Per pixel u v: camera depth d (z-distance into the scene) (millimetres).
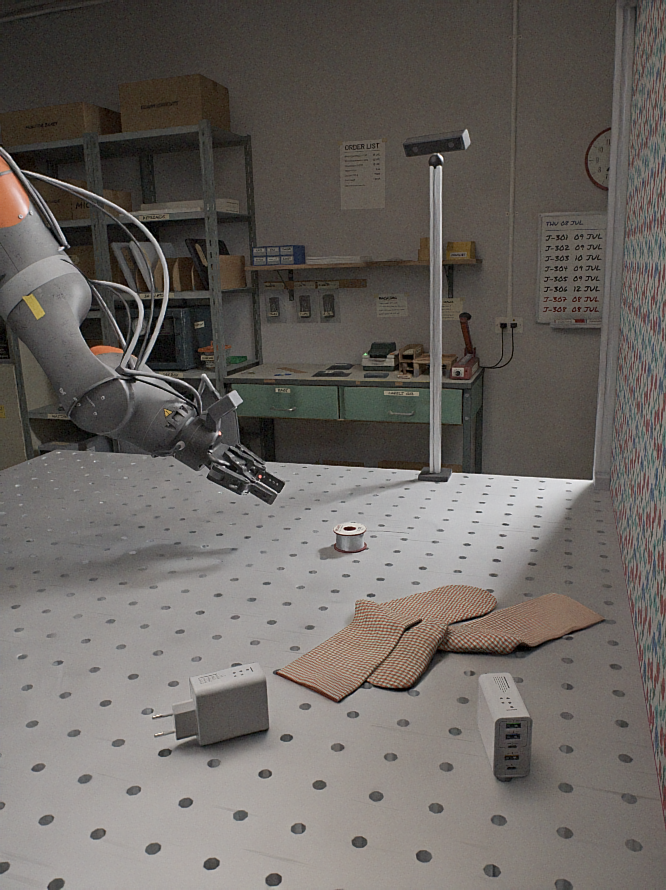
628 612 877
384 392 2964
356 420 3055
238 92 3330
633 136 1138
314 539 1149
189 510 1307
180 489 1433
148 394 1064
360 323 3414
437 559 1056
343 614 899
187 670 784
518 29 2897
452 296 3238
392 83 3104
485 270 3172
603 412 1335
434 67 3034
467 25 2953
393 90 3110
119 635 864
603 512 1225
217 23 3282
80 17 3488
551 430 3249
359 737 663
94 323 3888
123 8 3407
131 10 3397
